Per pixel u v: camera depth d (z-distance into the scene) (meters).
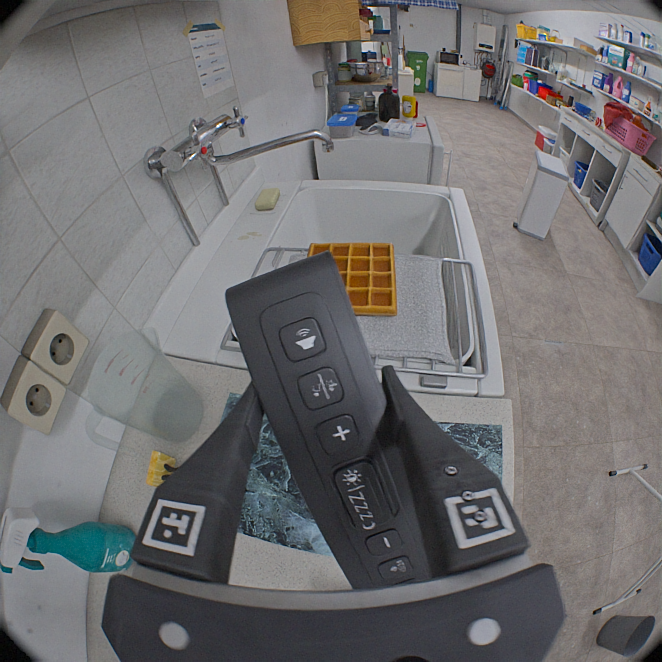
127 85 0.268
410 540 0.099
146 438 0.382
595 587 0.578
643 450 0.907
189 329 0.501
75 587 0.190
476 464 0.067
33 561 0.115
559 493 0.935
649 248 1.427
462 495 0.058
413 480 0.074
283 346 0.100
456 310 0.466
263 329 0.101
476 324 0.456
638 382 1.140
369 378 0.102
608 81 1.310
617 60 0.976
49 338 0.226
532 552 0.808
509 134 3.455
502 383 0.393
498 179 2.477
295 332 0.100
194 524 0.052
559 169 1.468
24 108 0.122
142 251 0.418
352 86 1.295
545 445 1.083
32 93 0.121
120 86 0.256
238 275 0.570
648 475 0.814
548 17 1.794
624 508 0.772
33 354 0.203
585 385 1.211
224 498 0.063
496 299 1.597
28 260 0.208
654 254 1.271
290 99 0.895
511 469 0.318
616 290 1.558
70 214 0.260
